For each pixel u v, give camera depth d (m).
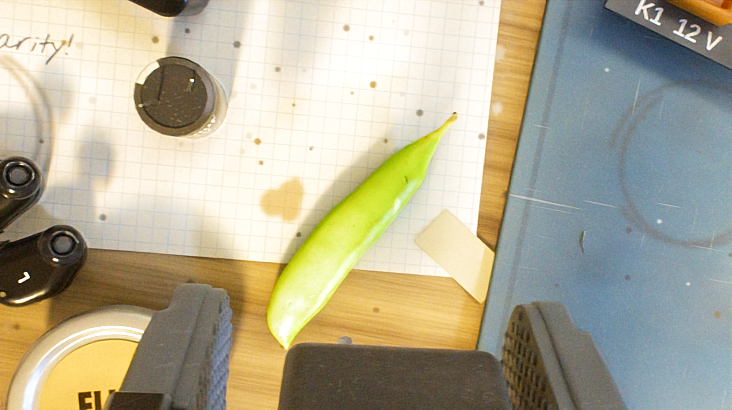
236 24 0.259
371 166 0.265
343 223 0.253
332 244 0.253
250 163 0.262
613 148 0.268
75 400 0.241
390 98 0.264
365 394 0.112
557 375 0.166
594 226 0.269
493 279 0.268
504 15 0.266
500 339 0.269
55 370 0.240
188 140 0.260
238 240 0.263
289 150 0.262
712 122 0.270
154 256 0.262
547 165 0.267
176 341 0.166
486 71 0.266
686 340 0.274
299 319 0.256
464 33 0.264
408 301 0.269
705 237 0.272
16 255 0.245
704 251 0.273
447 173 0.267
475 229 0.269
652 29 0.254
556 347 0.173
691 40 0.255
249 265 0.265
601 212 0.269
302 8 0.260
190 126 0.225
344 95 0.263
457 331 0.271
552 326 0.180
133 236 0.261
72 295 0.261
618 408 0.157
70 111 0.257
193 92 0.225
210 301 0.181
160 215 0.261
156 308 0.263
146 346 0.164
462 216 0.268
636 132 0.268
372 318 0.269
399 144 0.265
